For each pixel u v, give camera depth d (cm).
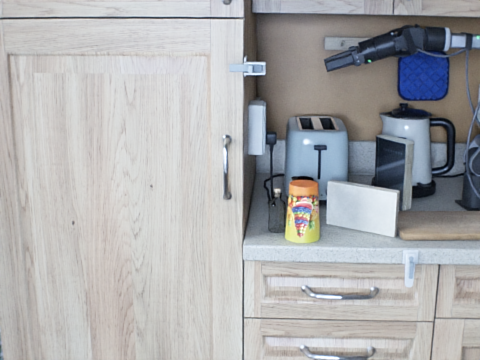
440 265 165.2
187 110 158.8
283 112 218.8
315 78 215.7
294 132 187.8
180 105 158.6
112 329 173.3
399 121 195.5
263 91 217.4
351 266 166.2
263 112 174.8
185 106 158.6
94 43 155.8
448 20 209.6
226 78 156.5
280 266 167.0
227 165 157.0
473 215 178.3
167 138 160.6
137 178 163.3
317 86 216.3
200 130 160.3
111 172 163.2
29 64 158.2
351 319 169.7
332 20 211.2
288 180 191.1
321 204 191.5
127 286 170.2
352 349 171.7
